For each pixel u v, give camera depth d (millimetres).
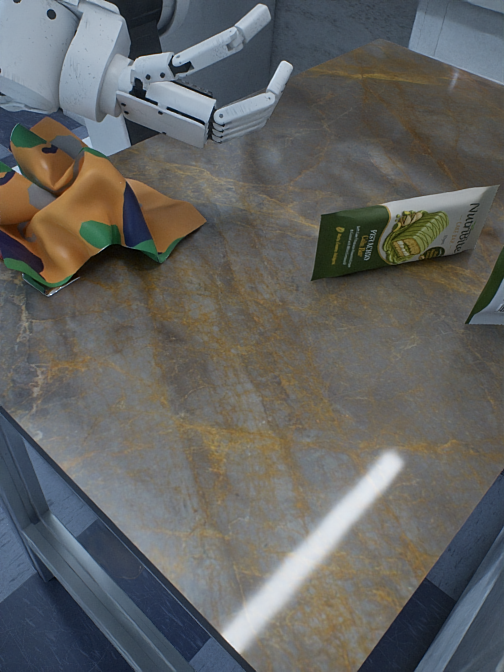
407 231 566
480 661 507
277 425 464
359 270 582
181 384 486
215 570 385
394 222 551
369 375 505
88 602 831
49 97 528
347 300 566
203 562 388
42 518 910
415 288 584
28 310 532
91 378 484
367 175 719
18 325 519
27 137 568
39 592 1052
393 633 1042
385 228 552
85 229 533
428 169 737
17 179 554
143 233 556
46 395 470
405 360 519
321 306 559
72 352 502
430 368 514
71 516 1151
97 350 505
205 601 371
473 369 517
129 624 826
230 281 574
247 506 416
